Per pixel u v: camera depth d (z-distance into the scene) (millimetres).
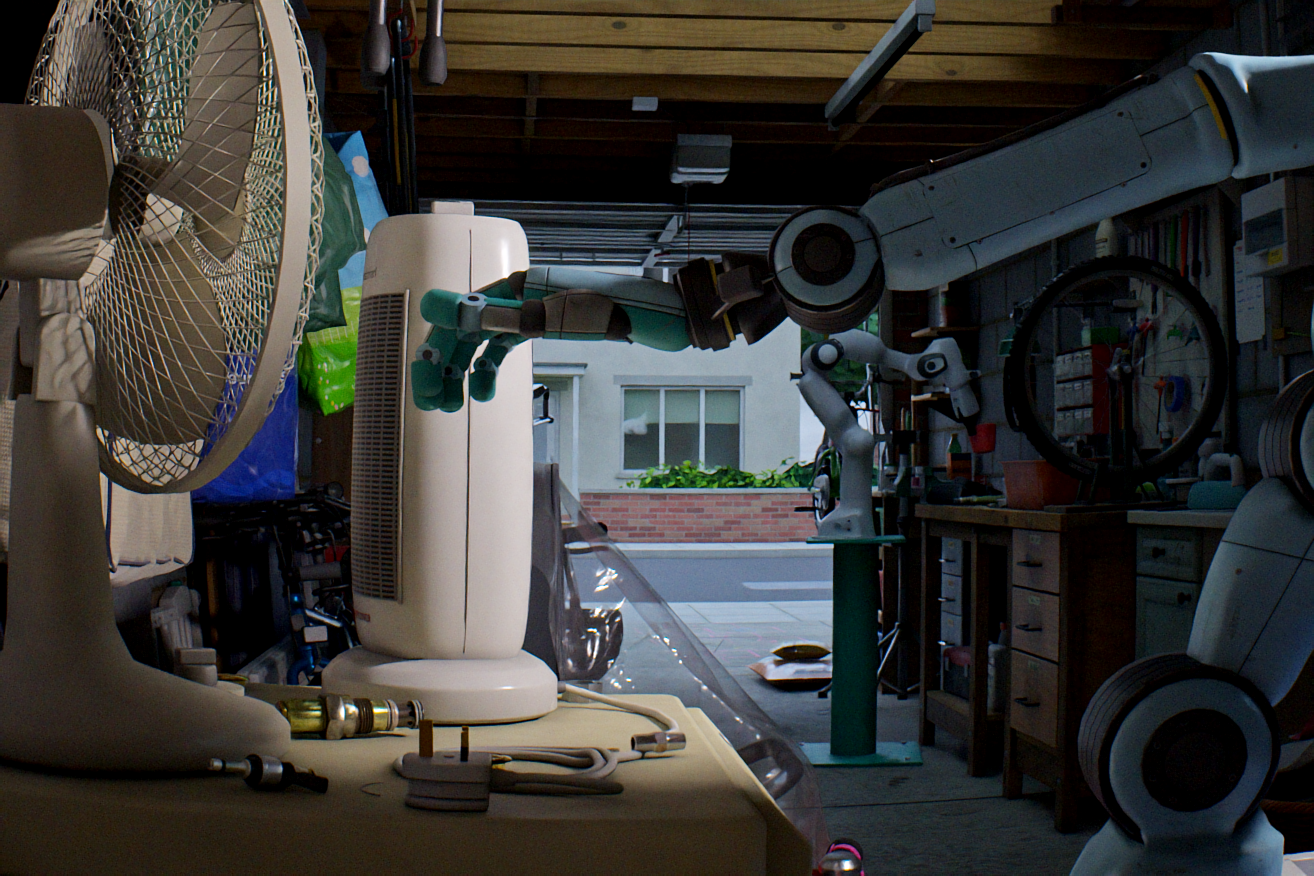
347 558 3308
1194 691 1070
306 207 1018
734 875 903
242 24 1048
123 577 1945
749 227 7926
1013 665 4937
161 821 888
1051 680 4557
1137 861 1042
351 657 1300
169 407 1121
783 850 973
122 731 955
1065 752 4384
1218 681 1074
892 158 7597
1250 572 1107
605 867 900
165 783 947
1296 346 4473
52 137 1070
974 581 5465
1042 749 4640
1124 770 1061
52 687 981
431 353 1210
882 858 4154
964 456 7772
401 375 1323
